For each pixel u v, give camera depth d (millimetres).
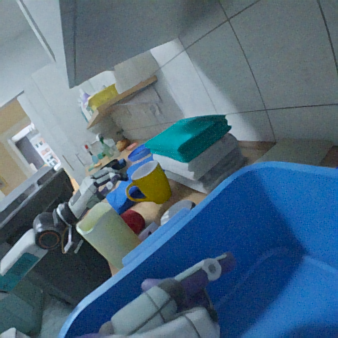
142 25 305
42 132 2007
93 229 287
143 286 148
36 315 1410
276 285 206
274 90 405
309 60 294
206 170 452
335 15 207
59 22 167
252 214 237
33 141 6849
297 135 429
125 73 994
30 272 1099
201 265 129
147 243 202
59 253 1177
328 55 259
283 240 238
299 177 176
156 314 90
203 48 487
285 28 288
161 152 524
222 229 220
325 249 181
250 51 385
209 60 502
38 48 1757
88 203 412
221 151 460
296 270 207
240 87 483
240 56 416
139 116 1260
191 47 517
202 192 470
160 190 509
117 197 701
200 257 210
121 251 314
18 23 1416
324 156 341
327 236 172
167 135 525
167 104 865
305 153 377
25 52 1695
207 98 624
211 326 92
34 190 1167
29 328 1260
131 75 953
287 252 235
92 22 202
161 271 191
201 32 451
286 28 287
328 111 325
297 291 185
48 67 1540
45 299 1736
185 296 109
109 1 175
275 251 246
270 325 169
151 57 708
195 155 420
